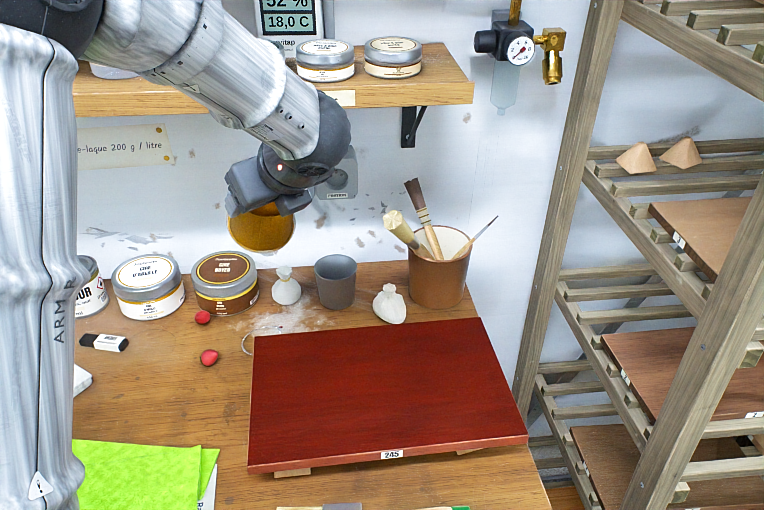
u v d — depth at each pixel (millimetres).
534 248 1168
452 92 754
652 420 862
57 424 277
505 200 1094
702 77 998
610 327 1295
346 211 1066
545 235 1108
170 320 975
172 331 954
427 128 991
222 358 906
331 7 846
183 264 1091
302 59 755
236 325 966
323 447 711
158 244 1060
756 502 1039
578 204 1119
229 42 391
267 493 724
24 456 261
